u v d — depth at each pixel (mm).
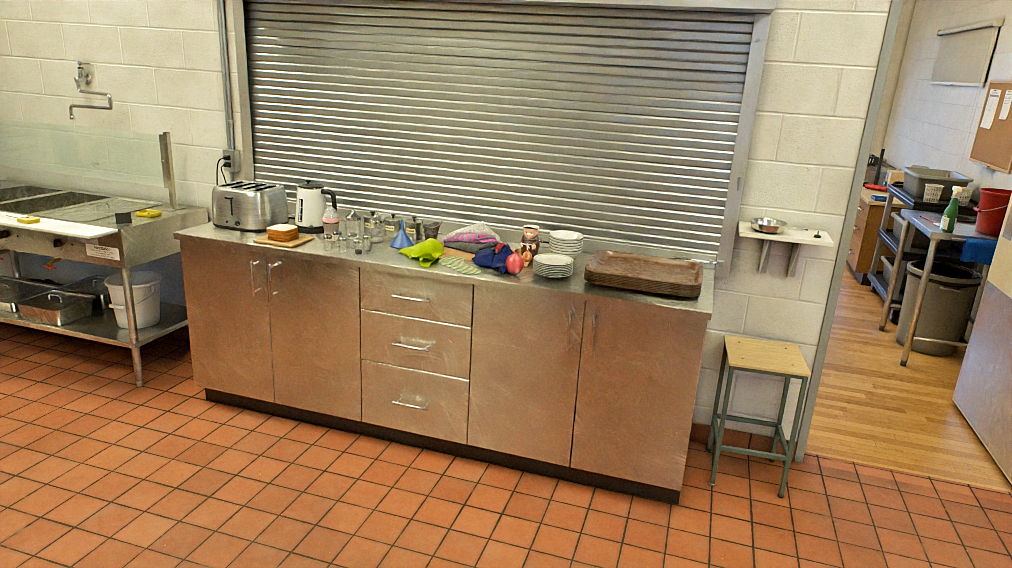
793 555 2575
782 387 3134
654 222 3042
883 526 2776
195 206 3770
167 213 3581
